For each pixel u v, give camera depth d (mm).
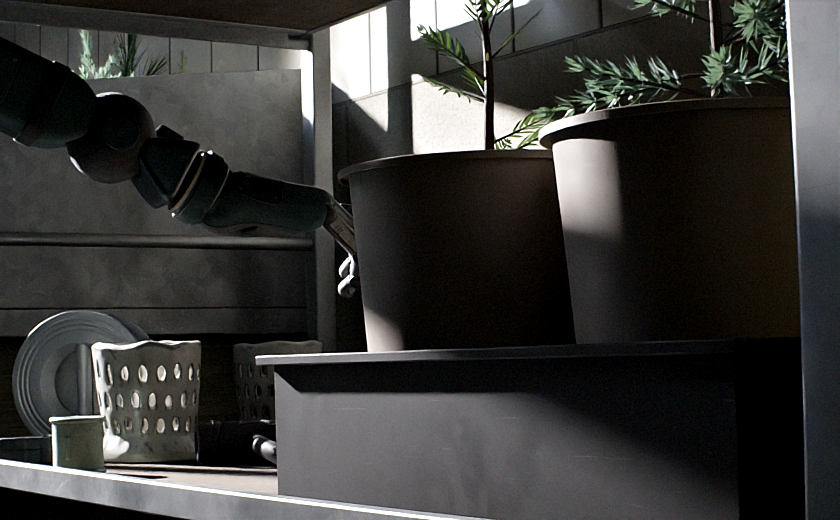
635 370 703
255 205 1271
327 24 1789
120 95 1231
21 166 1761
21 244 1627
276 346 1608
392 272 899
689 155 715
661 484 689
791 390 673
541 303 878
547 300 880
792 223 714
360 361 876
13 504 2976
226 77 1931
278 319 1963
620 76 780
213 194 1252
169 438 1333
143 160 1226
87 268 1808
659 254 725
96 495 1047
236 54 2194
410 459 851
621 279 740
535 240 875
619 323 743
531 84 1646
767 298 714
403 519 738
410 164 883
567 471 742
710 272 716
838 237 481
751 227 712
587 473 730
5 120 1184
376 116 1893
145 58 2451
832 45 482
